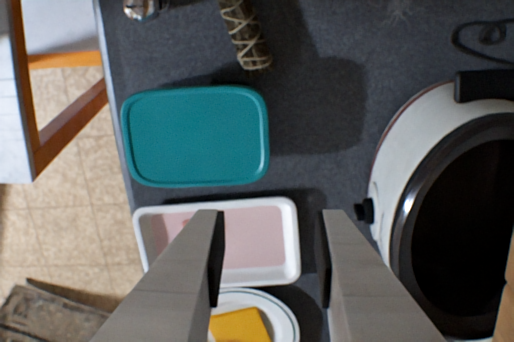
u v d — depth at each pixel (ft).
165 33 2.048
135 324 0.356
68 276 6.276
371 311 0.366
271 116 2.175
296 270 2.402
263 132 1.993
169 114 1.985
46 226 5.985
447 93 1.864
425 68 2.056
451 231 2.168
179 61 2.094
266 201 2.259
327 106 2.146
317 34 2.024
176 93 1.945
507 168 2.034
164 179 2.100
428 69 2.057
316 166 2.259
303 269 2.483
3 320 5.597
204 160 2.058
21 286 6.222
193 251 0.458
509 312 0.640
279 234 2.392
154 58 2.093
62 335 5.769
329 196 2.316
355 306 0.373
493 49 2.002
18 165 2.217
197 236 0.486
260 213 2.351
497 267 2.109
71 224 5.953
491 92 1.696
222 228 0.524
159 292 0.395
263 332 2.607
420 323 0.349
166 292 0.396
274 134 2.208
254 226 2.380
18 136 2.159
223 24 2.025
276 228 2.379
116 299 6.382
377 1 1.955
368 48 2.036
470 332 1.964
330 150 2.226
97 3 2.003
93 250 6.089
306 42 2.040
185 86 1.959
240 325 2.595
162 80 2.130
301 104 2.148
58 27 3.963
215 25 2.028
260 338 2.625
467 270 2.209
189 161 2.062
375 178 2.056
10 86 2.065
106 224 5.927
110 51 2.083
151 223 2.397
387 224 1.819
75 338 5.803
